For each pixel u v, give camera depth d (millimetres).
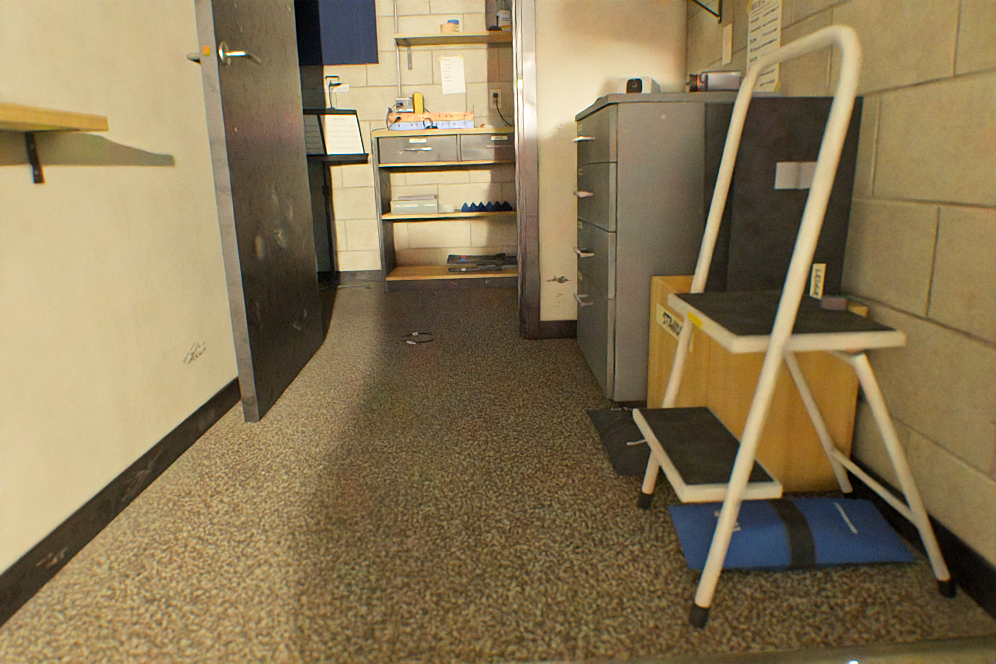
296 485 1442
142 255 1470
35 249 1107
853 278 1321
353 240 4143
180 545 1208
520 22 2347
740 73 1624
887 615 955
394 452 1604
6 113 903
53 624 984
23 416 1064
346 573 1115
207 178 1831
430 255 4174
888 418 911
